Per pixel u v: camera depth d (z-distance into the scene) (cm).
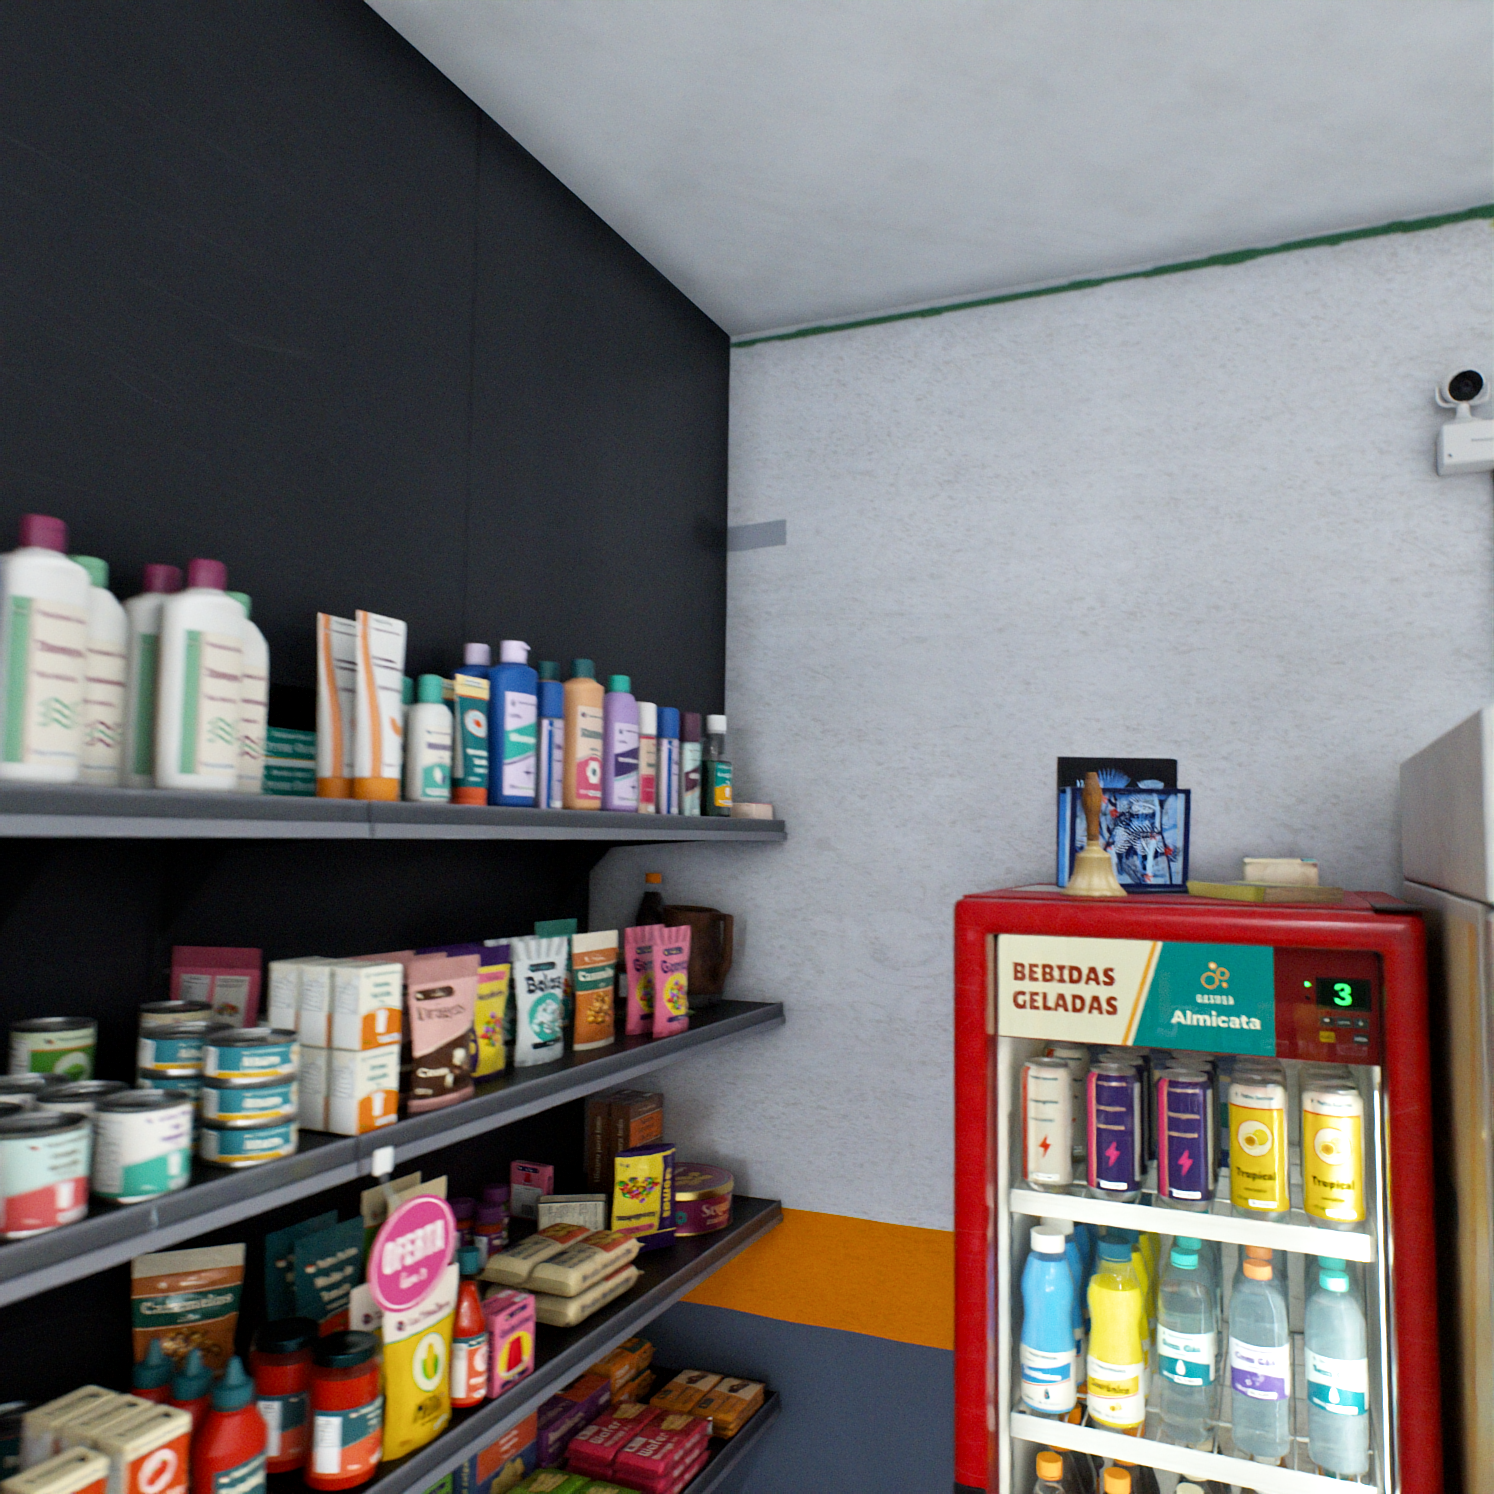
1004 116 164.5
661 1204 192.9
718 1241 197.1
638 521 202.1
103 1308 141.0
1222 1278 162.6
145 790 98.5
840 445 226.5
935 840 213.0
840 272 210.5
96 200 109.9
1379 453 188.5
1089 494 206.6
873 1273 211.6
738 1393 209.0
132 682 106.9
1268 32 146.9
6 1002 131.1
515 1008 164.7
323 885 174.7
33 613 91.4
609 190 184.6
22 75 103.7
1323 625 189.9
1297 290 195.3
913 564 218.7
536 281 175.6
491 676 148.9
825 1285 215.0
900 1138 211.5
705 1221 201.0
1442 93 158.4
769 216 191.8
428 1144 129.2
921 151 173.2
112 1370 141.9
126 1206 97.9
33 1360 133.1
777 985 223.3
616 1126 219.8
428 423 152.5
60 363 106.3
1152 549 201.6
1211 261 201.2
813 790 223.3
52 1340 135.1
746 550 232.9
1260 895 141.3
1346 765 187.0
